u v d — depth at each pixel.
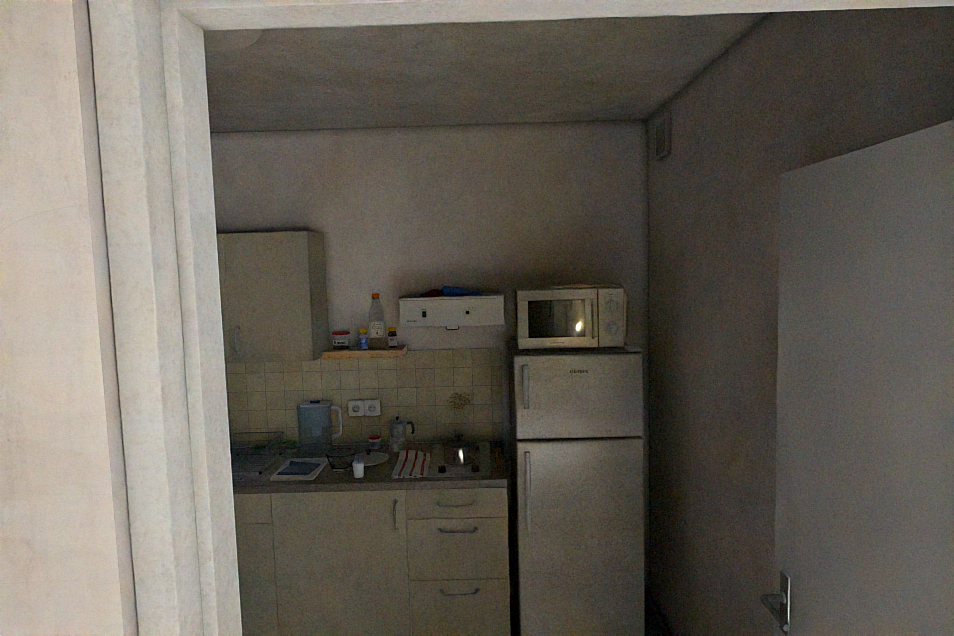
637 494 2.650
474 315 2.928
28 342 0.406
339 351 3.050
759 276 1.921
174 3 0.433
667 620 3.026
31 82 0.391
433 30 1.875
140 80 0.407
